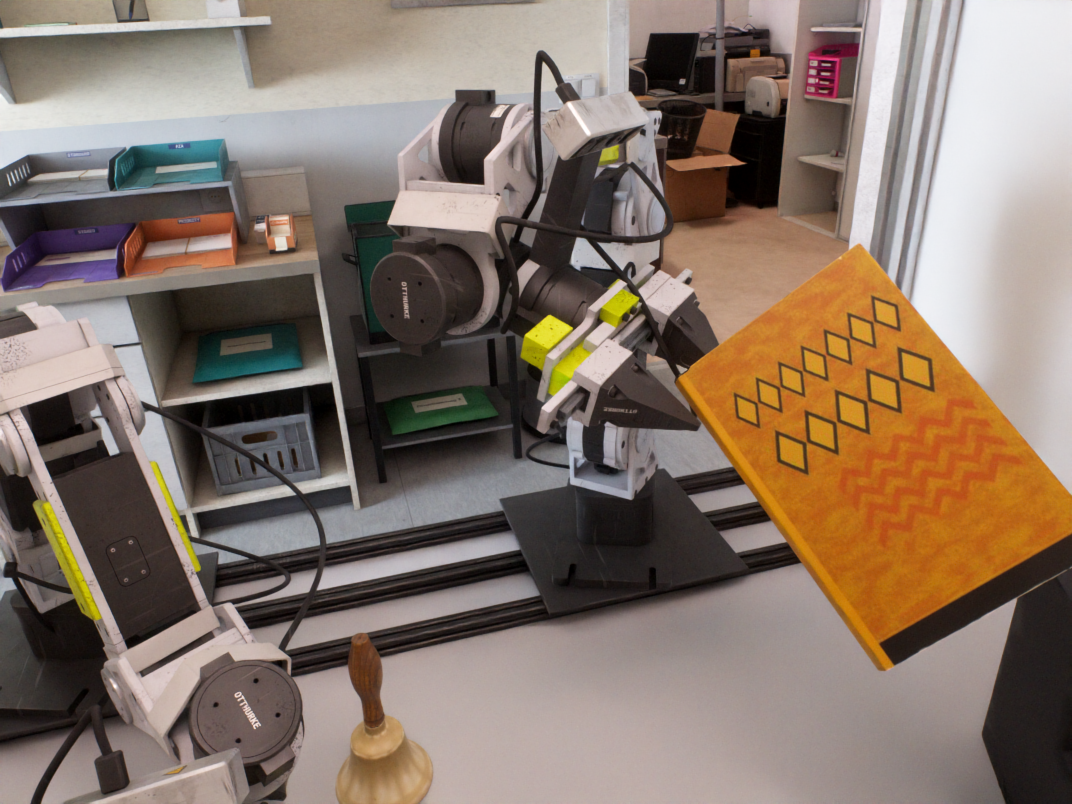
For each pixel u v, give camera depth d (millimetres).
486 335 2457
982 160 857
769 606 855
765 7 5975
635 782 669
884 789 653
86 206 2329
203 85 2375
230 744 446
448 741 715
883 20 2988
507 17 2524
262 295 2650
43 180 2145
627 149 670
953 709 722
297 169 2474
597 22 2604
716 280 4302
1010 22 797
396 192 2661
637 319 572
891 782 658
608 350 529
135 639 546
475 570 903
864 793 650
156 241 2240
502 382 3075
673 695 751
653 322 569
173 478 2226
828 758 682
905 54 886
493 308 551
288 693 473
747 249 4806
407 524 2372
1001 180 838
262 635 849
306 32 2390
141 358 2062
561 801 656
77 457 640
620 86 2702
